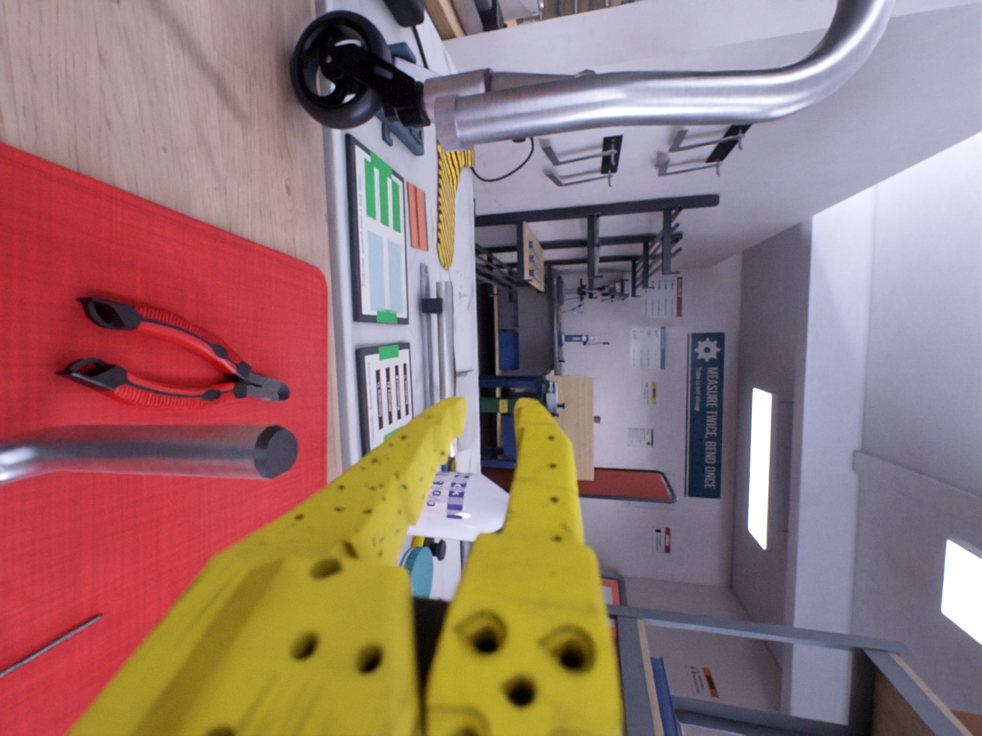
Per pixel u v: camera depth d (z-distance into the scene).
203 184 0.317
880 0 0.271
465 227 0.981
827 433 2.607
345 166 0.500
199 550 0.308
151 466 0.169
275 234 0.389
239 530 0.343
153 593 0.276
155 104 0.282
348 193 0.503
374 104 0.395
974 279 1.894
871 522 2.500
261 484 0.366
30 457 0.187
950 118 1.266
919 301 2.167
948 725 0.728
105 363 0.240
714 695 3.313
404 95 0.371
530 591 0.054
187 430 0.169
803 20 0.870
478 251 3.024
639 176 1.692
